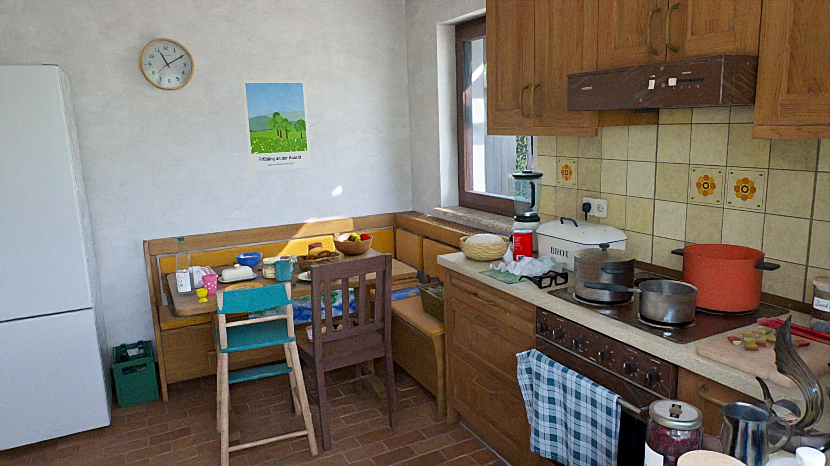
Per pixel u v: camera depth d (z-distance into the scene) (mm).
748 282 1770
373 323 2797
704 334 1651
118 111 3353
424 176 4100
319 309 2614
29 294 2706
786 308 1858
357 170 4087
